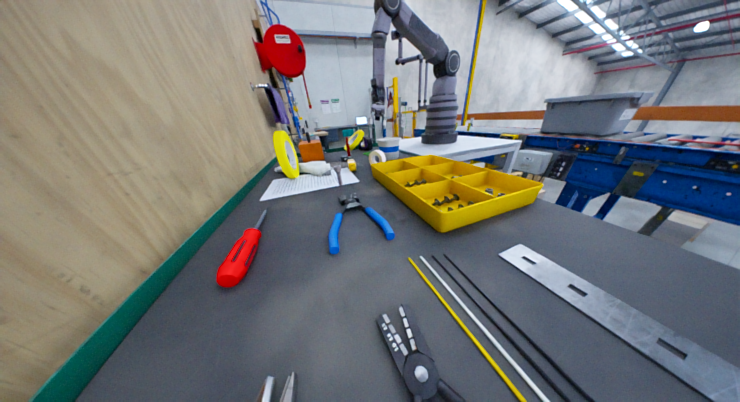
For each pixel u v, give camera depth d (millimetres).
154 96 264
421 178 396
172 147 279
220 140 435
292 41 1093
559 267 156
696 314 111
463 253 185
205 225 252
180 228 259
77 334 130
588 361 97
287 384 94
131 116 221
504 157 1217
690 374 85
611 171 784
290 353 114
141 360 113
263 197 378
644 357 95
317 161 628
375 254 194
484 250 187
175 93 313
